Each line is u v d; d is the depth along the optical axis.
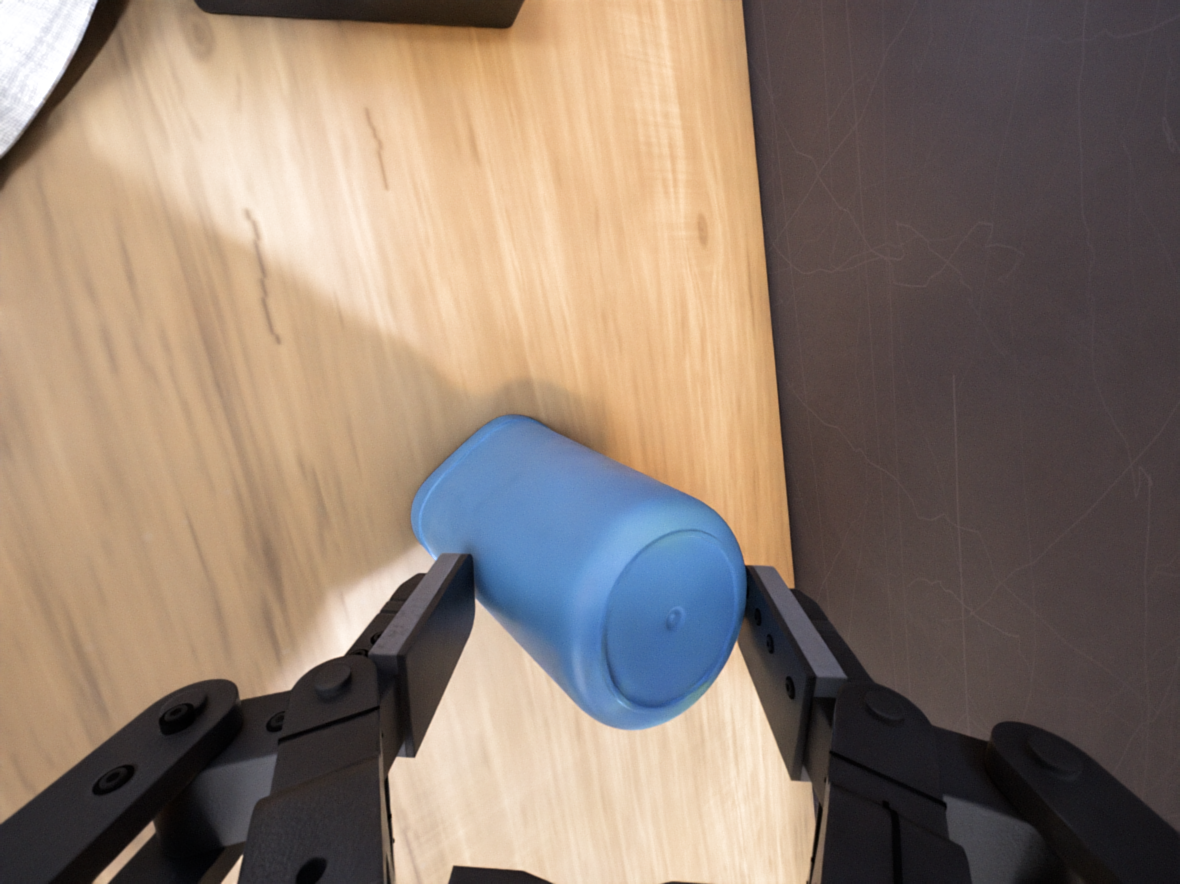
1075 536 0.162
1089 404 0.152
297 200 0.135
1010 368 0.168
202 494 0.128
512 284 0.171
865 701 0.065
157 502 0.123
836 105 0.199
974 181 0.165
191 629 0.129
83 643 0.118
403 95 0.148
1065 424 0.158
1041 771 0.056
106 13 0.112
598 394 0.194
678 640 0.092
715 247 0.223
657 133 0.201
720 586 0.097
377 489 0.152
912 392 0.198
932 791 0.054
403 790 0.163
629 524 0.086
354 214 0.143
